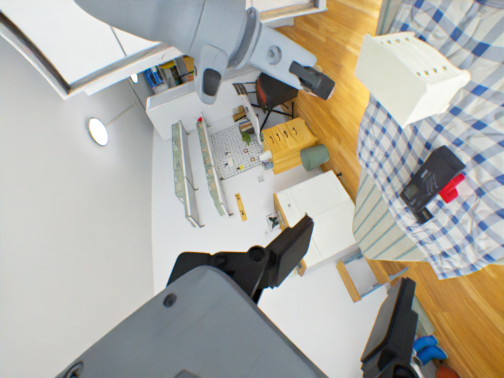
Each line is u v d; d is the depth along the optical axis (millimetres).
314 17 1626
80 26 1006
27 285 810
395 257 386
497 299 793
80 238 1246
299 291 1827
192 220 2153
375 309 1629
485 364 935
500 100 152
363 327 1567
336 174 2222
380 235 423
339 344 1528
